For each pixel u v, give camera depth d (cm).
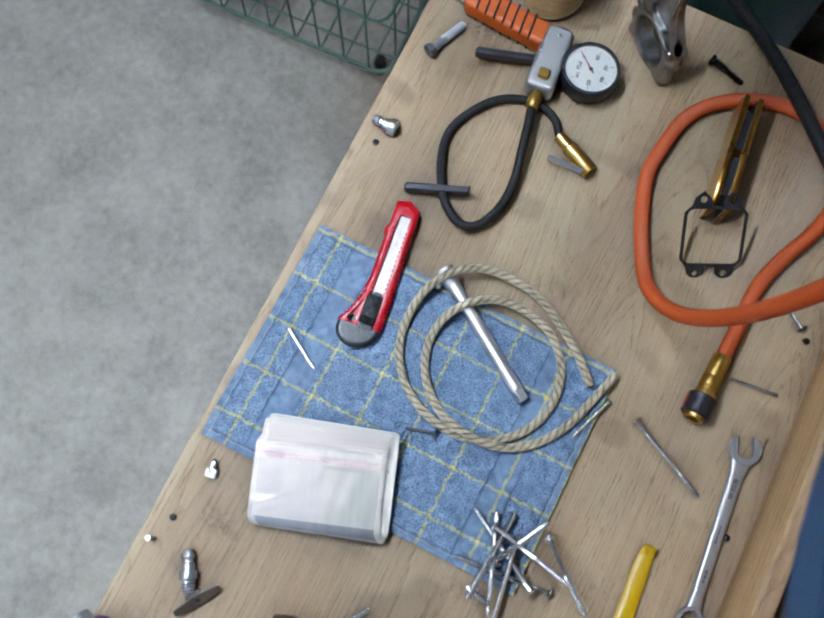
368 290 95.1
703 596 89.7
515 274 97.2
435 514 91.3
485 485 92.0
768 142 101.0
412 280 96.5
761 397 94.7
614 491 92.4
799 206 99.4
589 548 91.1
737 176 95.8
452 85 101.9
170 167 195.0
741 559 90.2
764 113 101.7
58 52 200.5
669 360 95.4
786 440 93.8
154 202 193.3
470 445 92.8
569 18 104.0
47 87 198.7
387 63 201.1
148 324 187.5
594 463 93.0
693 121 101.4
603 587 90.3
